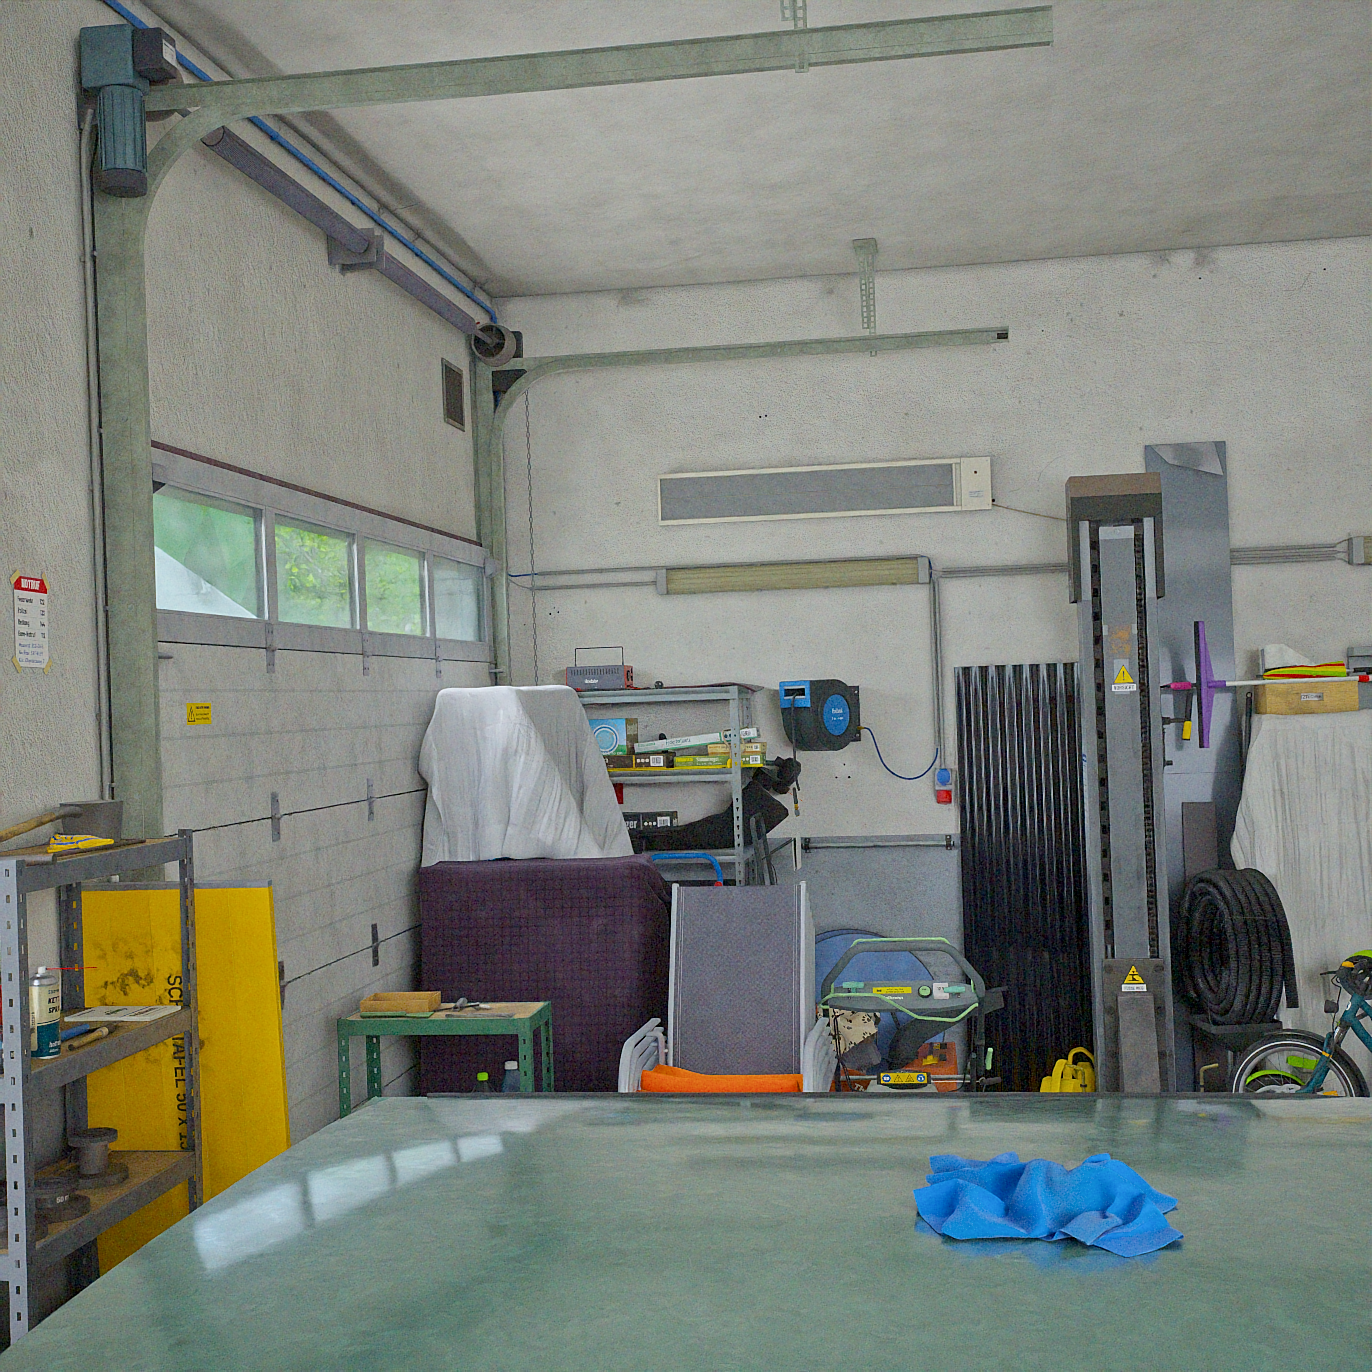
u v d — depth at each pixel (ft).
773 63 14.136
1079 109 19.917
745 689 26.768
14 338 13.669
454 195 22.371
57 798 14.043
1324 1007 22.055
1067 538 25.420
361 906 20.419
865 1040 24.721
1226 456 26.386
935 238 25.316
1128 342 26.596
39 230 14.127
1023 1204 5.378
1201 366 26.437
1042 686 26.610
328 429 20.450
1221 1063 25.691
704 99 19.128
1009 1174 5.590
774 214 23.744
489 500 26.791
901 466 26.889
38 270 14.085
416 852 22.533
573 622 27.859
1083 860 26.380
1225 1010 23.706
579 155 20.929
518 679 27.992
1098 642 25.308
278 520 20.988
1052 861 26.414
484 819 22.221
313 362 20.048
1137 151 21.567
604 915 20.997
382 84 14.607
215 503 19.120
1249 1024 23.721
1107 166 22.148
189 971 13.921
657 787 27.657
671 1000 19.272
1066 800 26.442
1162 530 24.311
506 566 27.037
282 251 19.263
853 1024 24.992
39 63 14.223
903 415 27.102
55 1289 13.785
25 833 13.567
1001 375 26.887
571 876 21.083
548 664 27.917
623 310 27.756
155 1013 13.455
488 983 21.130
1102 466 26.651
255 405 18.326
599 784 25.726
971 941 26.521
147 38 14.443
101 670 14.710
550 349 27.934
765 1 16.519
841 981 26.906
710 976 19.331
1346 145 21.663
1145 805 24.510
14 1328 11.321
